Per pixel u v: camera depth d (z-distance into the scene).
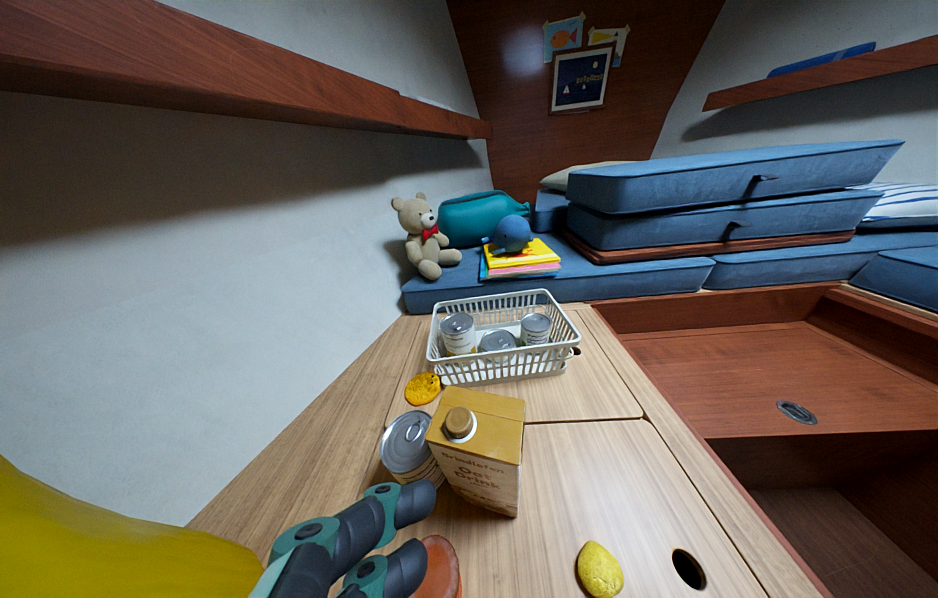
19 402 0.236
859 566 0.527
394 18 0.777
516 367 0.415
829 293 0.608
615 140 1.425
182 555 0.189
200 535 0.220
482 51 1.198
